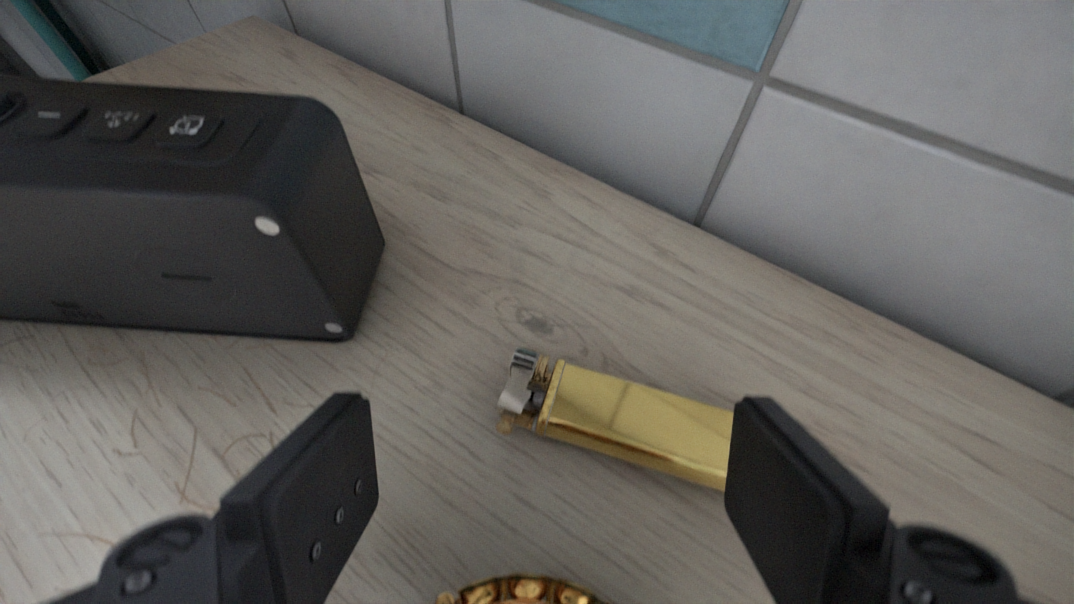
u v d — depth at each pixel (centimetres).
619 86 19.0
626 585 12.2
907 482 14.0
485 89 23.8
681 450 12.8
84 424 14.1
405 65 26.3
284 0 29.2
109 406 14.5
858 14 13.0
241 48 27.6
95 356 15.5
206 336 16.1
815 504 7.2
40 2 58.4
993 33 11.7
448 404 14.9
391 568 12.2
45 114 11.5
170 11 40.2
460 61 23.5
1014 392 16.0
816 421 15.1
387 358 15.8
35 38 57.8
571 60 19.6
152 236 11.7
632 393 13.8
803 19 13.8
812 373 16.1
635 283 18.2
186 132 11.3
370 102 24.8
